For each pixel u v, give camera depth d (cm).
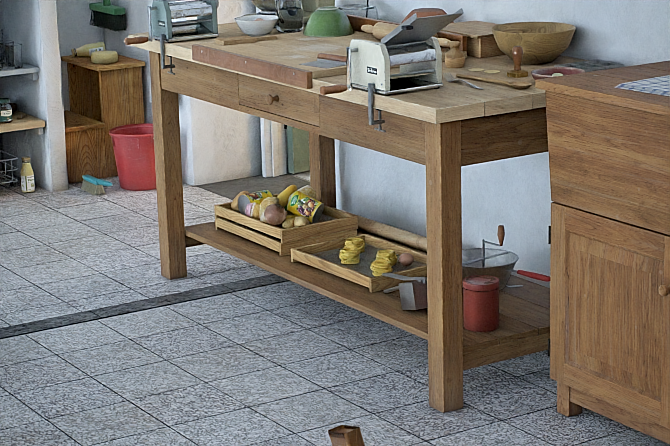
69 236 670.0
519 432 458.4
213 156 750.5
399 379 501.2
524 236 554.3
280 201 595.3
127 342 541.2
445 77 485.6
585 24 513.0
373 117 470.0
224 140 751.9
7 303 585.4
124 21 780.9
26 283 608.2
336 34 558.7
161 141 595.7
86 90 791.8
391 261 548.2
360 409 478.4
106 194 736.8
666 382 428.4
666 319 424.8
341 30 559.6
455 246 464.4
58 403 489.3
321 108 504.0
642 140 421.2
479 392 488.8
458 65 506.0
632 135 423.9
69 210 711.0
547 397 483.5
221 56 534.9
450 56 505.7
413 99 459.2
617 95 424.0
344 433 257.8
